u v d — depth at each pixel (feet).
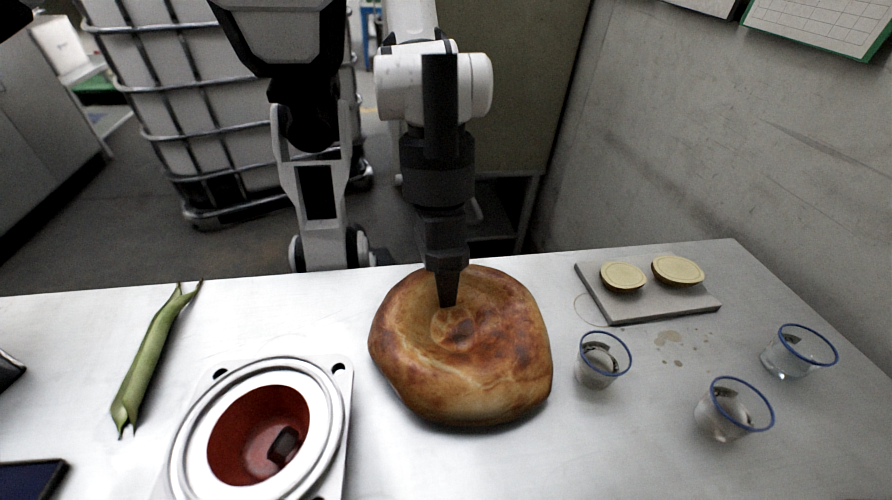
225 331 1.498
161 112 5.037
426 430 1.238
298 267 3.058
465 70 1.183
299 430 1.192
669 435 1.254
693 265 1.723
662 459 1.197
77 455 1.144
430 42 1.927
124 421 1.213
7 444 1.160
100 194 7.020
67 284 5.348
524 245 5.967
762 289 1.785
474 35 3.585
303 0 1.986
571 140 4.214
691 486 1.142
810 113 1.832
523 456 1.188
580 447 1.215
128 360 1.388
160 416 1.240
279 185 6.600
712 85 2.365
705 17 2.380
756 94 2.091
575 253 1.931
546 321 1.594
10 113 5.692
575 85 4.041
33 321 1.500
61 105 6.603
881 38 1.499
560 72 3.957
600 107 3.604
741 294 1.755
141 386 1.252
